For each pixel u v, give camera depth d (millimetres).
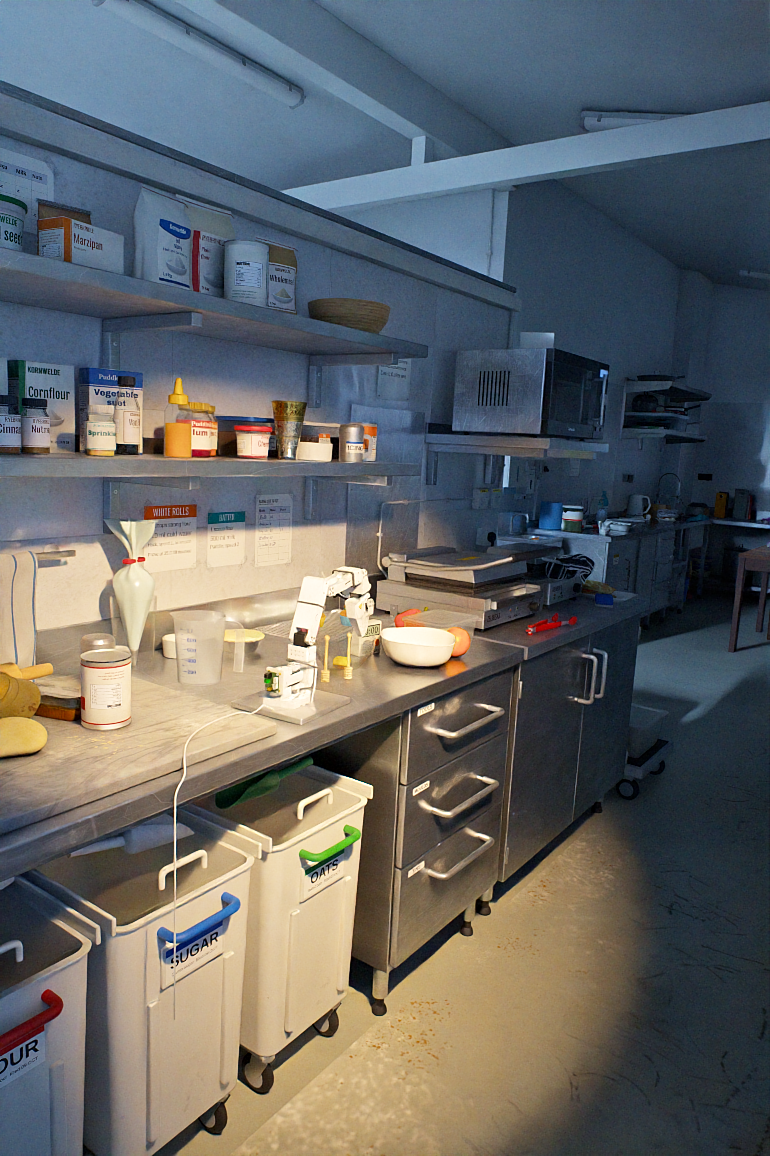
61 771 1260
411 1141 1696
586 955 2367
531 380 2746
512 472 5699
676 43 3226
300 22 3579
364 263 2586
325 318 2182
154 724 1487
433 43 3815
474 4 3293
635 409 7517
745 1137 1741
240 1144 1666
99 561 1936
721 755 4044
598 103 4120
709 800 3498
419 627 2172
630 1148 1702
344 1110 1768
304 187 5009
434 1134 1716
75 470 1470
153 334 1973
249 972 1724
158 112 4428
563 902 2645
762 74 3326
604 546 5847
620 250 7088
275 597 2428
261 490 2348
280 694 1635
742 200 5305
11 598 1693
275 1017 1732
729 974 2306
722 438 8986
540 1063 1934
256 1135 1691
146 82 4138
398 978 2224
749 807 3444
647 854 2993
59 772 1256
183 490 2115
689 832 3187
